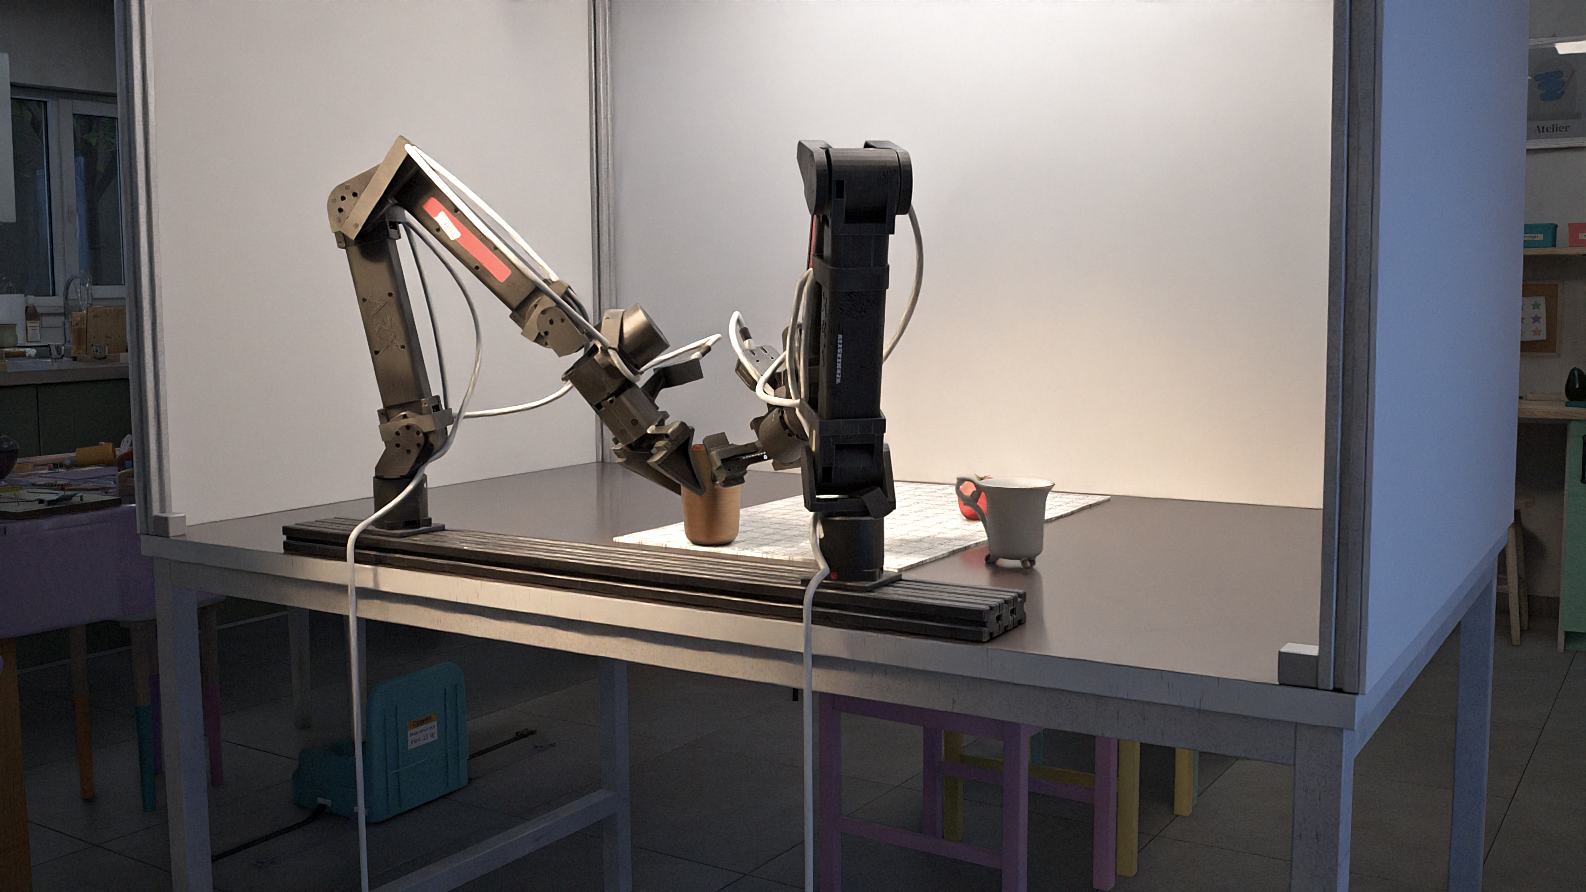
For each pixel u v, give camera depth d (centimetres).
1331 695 110.1
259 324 202.8
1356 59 106.0
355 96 215.2
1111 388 215.7
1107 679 119.6
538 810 320.5
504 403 244.7
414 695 319.2
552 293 158.7
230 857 293.4
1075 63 214.4
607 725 266.8
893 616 131.8
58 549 245.7
